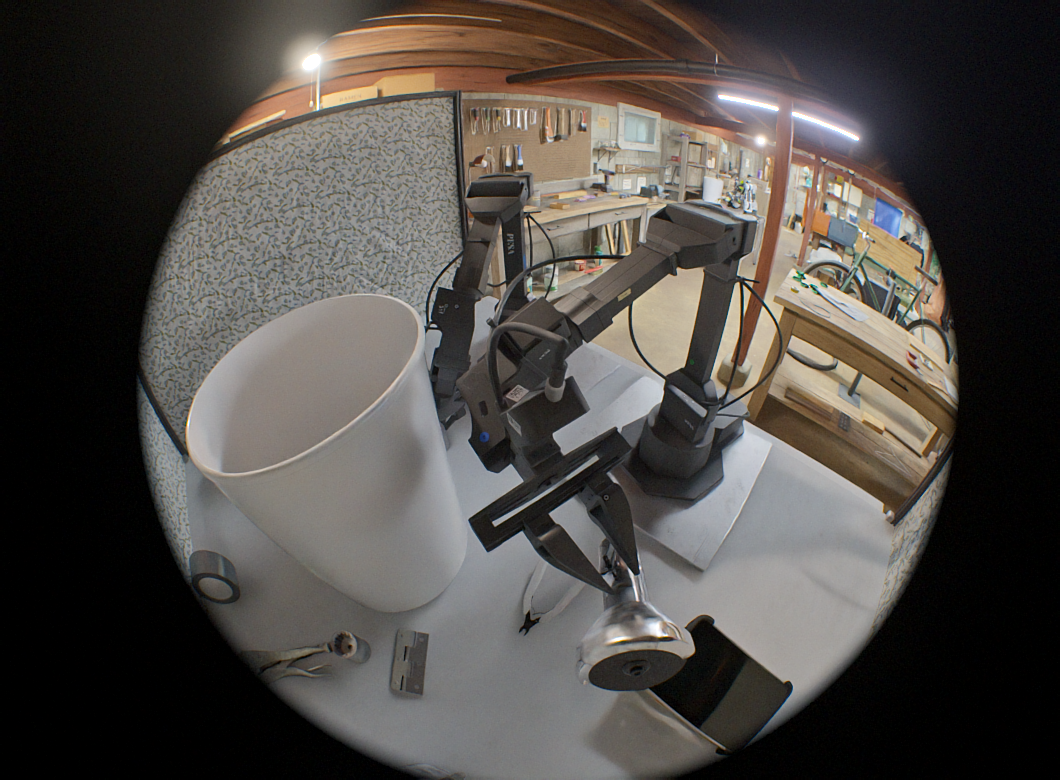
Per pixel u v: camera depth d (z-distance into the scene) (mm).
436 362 493
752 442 661
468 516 561
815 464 615
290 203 620
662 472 594
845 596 371
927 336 3221
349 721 257
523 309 314
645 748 257
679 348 2580
